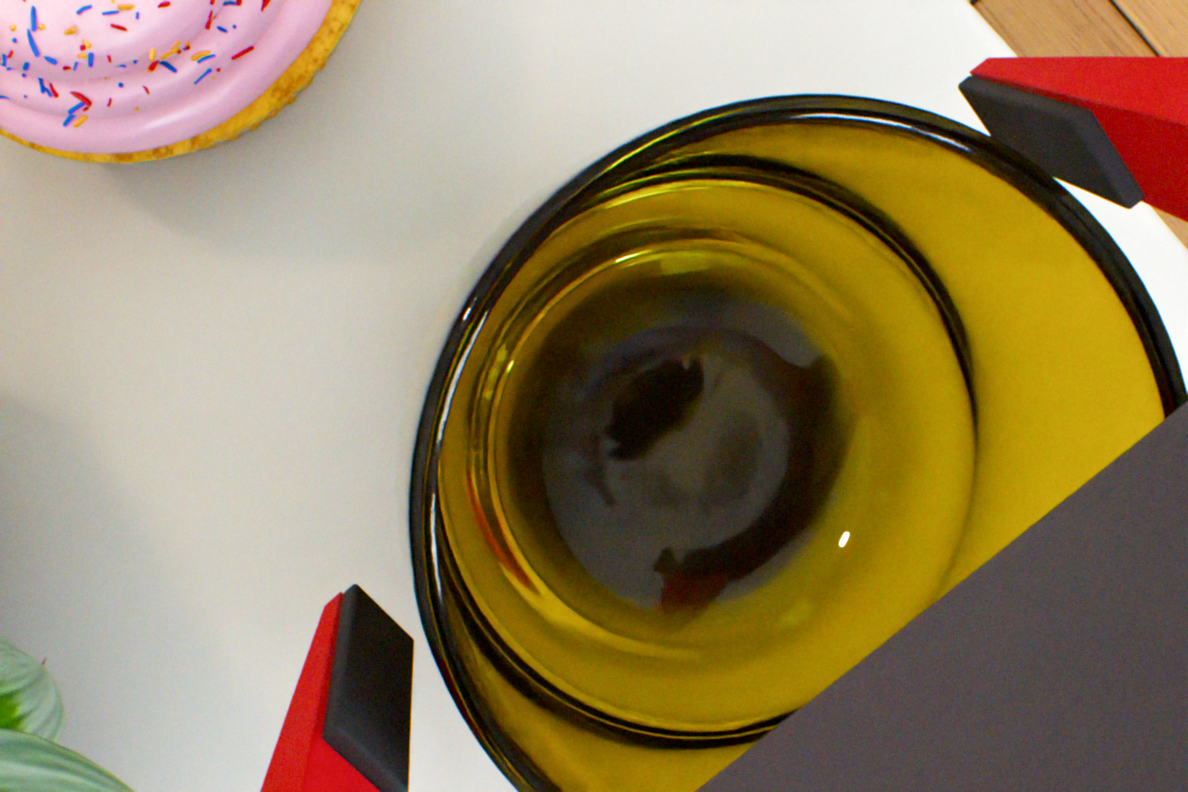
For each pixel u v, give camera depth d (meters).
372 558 0.212
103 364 0.197
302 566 0.209
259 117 0.168
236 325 0.200
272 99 0.167
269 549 0.208
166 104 0.157
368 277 0.204
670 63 0.208
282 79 0.167
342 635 0.147
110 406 0.198
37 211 0.190
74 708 0.205
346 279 0.203
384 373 0.207
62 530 0.200
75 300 0.194
